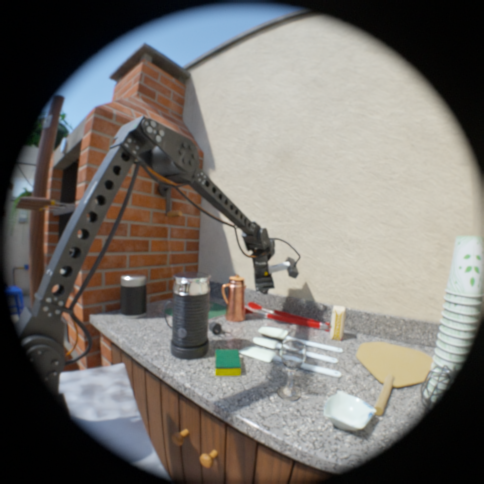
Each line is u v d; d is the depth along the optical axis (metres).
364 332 0.704
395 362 0.502
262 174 0.962
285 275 0.897
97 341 0.766
